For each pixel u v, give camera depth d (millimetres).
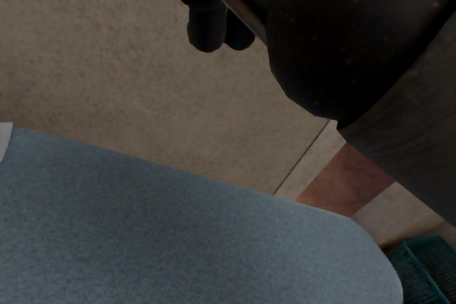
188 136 322
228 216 218
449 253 1362
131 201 197
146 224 188
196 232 197
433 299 1116
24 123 245
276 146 394
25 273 143
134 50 222
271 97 312
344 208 1641
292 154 425
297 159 441
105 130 278
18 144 200
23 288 138
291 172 465
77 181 194
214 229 204
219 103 295
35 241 156
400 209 1228
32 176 185
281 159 427
